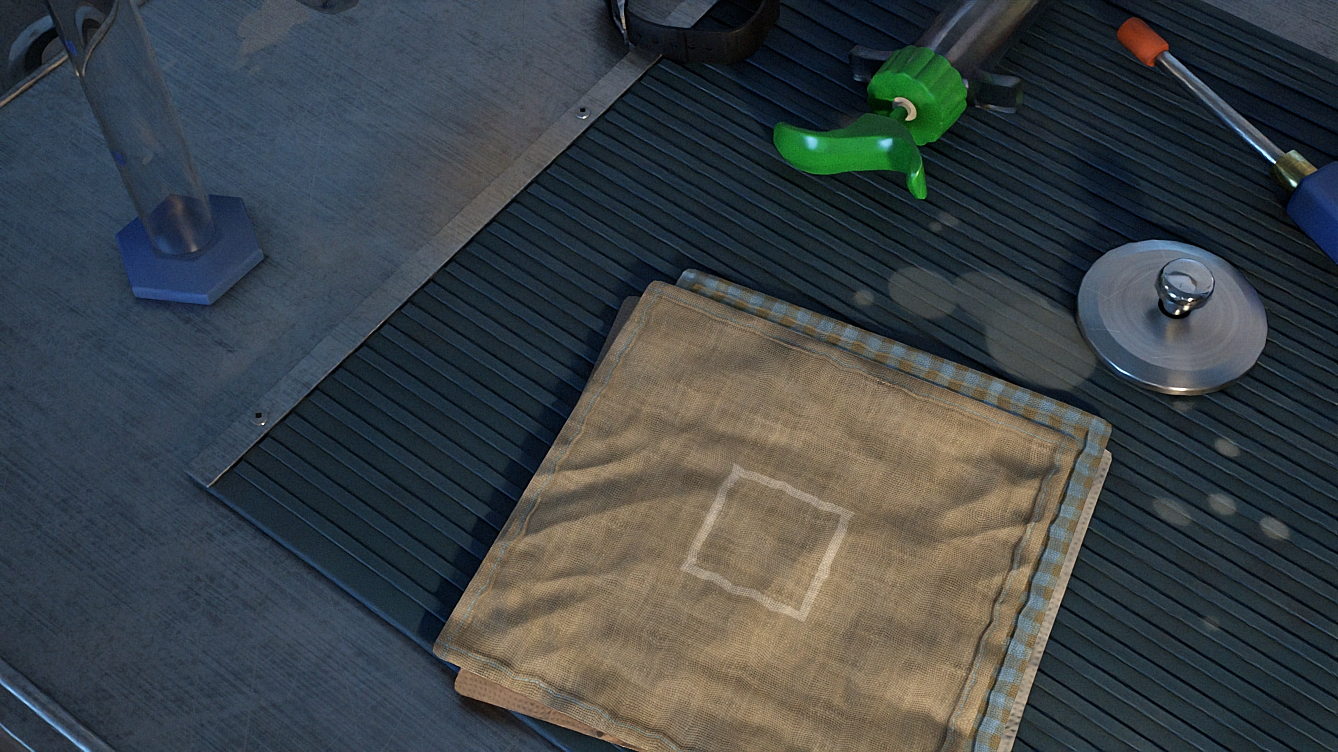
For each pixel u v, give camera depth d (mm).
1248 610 529
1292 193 615
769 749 494
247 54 664
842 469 549
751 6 679
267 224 616
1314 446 564
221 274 593
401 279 595
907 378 571
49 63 656
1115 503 550
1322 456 562
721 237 610
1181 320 583
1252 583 535
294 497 544
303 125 644
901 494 544
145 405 570
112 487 551
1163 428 567
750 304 589
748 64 662
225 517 546
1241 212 622
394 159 635
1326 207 598
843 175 630
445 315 589
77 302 593
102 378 575
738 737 496
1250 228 620
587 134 637
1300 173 611
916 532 536
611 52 670
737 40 649
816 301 596
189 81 655
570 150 632
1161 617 528
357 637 523
